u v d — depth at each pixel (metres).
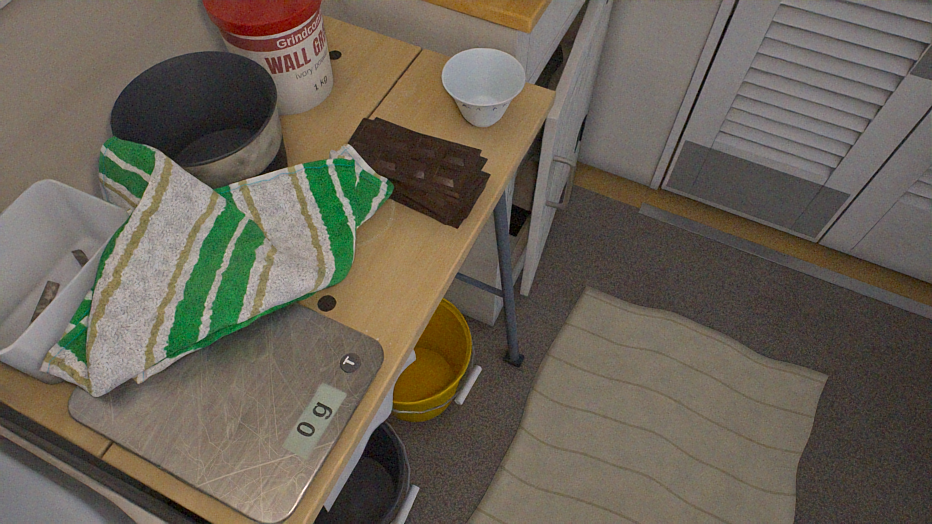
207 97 0.665
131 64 0.775
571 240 1.552
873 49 1.145
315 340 0.551
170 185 0.519
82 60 0.712
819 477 1.250
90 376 0.496
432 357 1.378
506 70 0.697
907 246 1.431
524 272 1.275
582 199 1.622
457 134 0.709
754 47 1.226
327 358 0.542
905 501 1.226
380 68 0.767
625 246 1.544
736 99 1.343
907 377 1.365
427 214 0.629
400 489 1.036
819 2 1.118
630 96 1.449
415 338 0.580
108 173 0.549
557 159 1.009
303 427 0.509
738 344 1.403
